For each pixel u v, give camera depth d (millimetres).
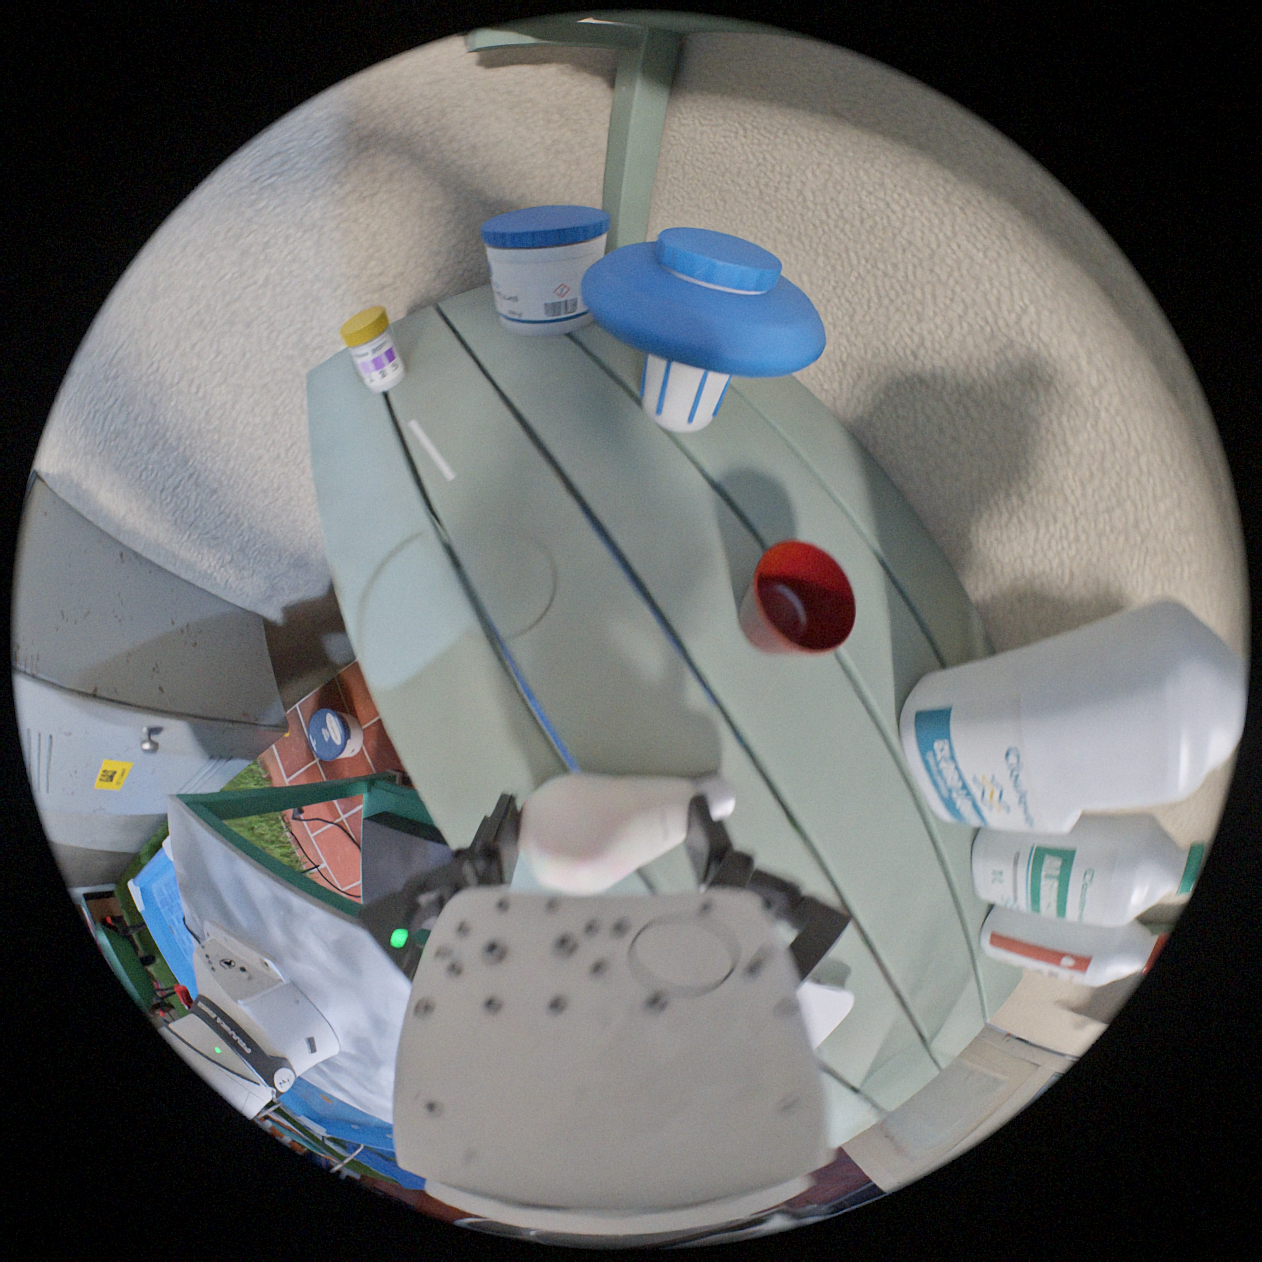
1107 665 69
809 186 137
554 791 153
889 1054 136
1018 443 158
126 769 157
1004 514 202
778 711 219
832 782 210
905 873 195
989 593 249
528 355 280
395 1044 156
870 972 170
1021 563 204
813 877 192
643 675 217
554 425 258
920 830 204
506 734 201
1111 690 64
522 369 274
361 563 217
